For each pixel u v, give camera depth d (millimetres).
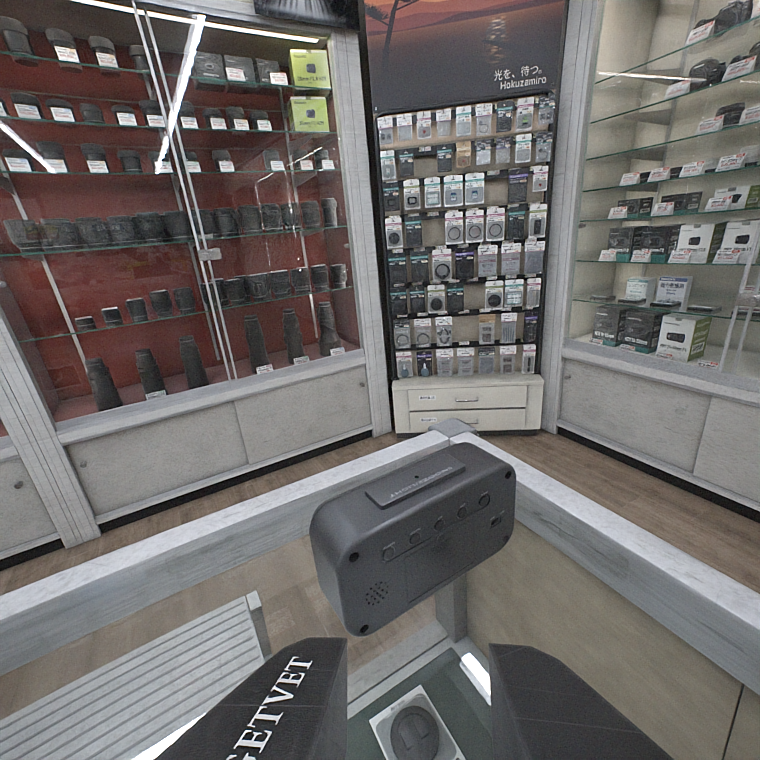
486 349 2008
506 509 272
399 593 237
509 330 2082
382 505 226
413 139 1802
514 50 1647
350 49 1676
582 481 1795
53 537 1645
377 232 2461
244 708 78
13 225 1392
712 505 1600
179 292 1690
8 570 1608
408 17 1640
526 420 2120
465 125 1657
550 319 2014
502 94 1682
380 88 1736
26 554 1635
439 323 1980
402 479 247
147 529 1746
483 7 1609
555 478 1831
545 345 2082
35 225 1438
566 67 1648
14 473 1529
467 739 450
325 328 2131
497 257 1953
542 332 2101
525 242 1882
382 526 215
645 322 1762
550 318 2013
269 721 75
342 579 209
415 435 2275
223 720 76
